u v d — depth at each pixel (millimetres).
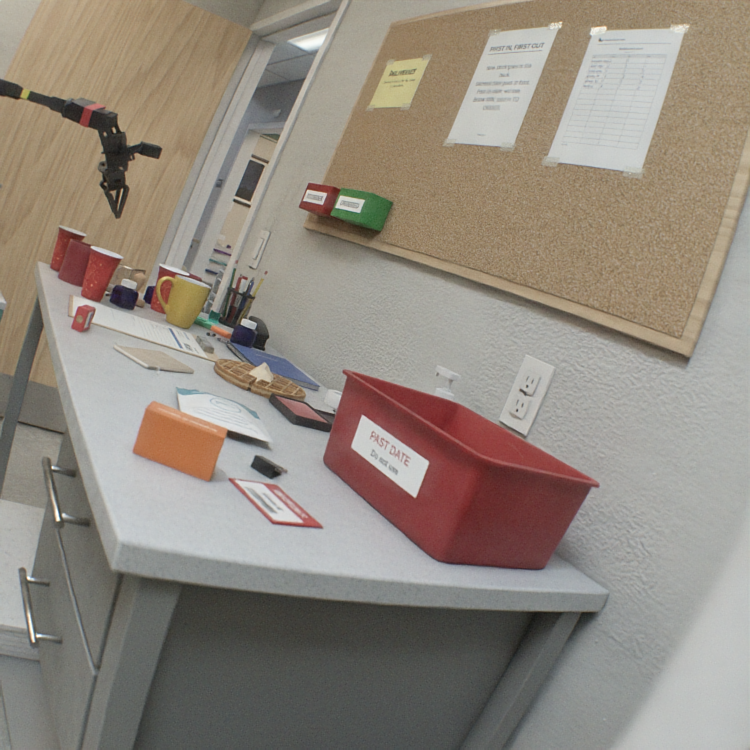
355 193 1566
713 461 811
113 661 572
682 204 920
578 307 1044
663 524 847
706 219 881
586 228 1065
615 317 982
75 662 680
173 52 2793
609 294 998
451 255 1327
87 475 653
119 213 1433
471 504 751
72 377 882
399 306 1450
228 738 705
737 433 792
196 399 957
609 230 1025
